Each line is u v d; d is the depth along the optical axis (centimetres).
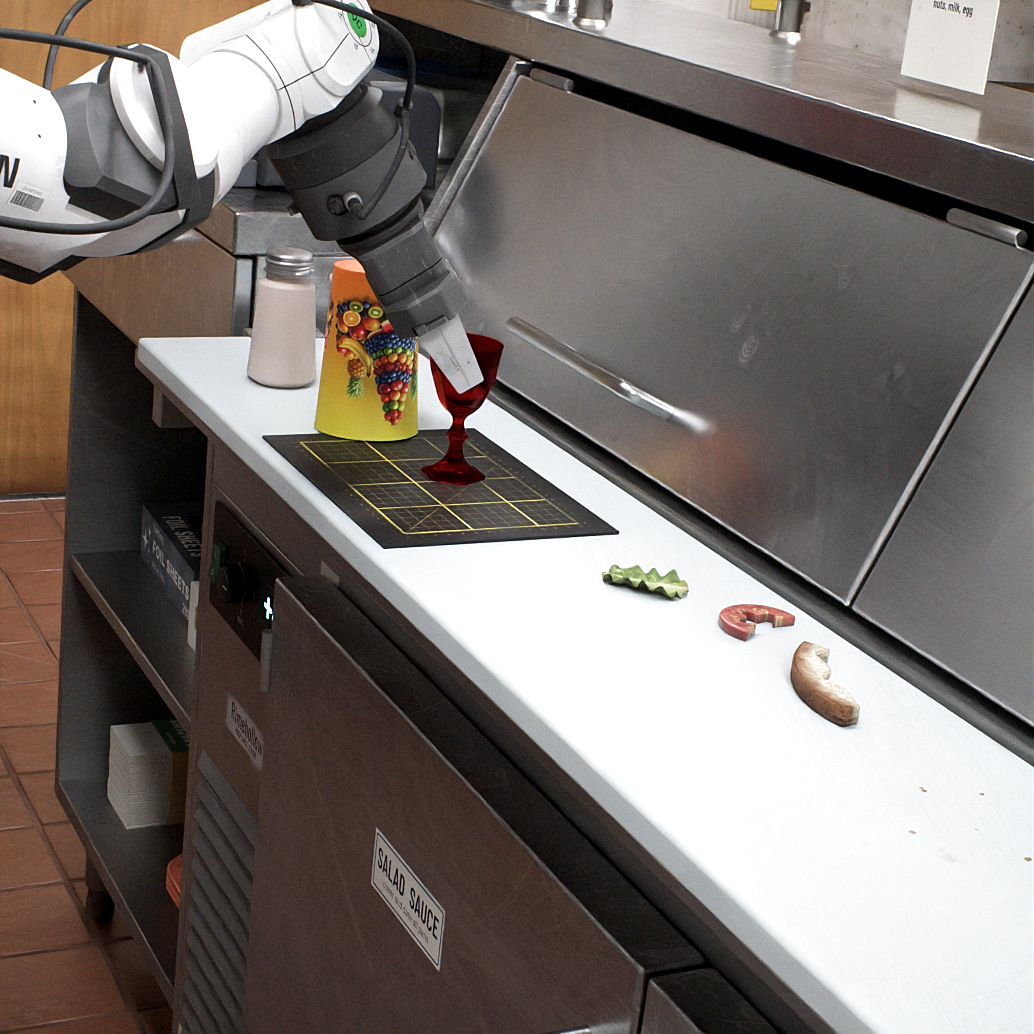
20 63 387.7
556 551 135.3
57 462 416.9
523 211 177.2
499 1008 126.0
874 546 127.2
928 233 134.0
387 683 142.3
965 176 132.7
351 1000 148.7
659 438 149.2
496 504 142.5
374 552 131.4
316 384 168.1
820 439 134.9
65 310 407.3
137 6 393.9
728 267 150.2
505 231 178.4
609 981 113.0
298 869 157.7
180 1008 203.9
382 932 142.7
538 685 113.7
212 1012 192.4
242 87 121.3
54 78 391.4
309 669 153.5
